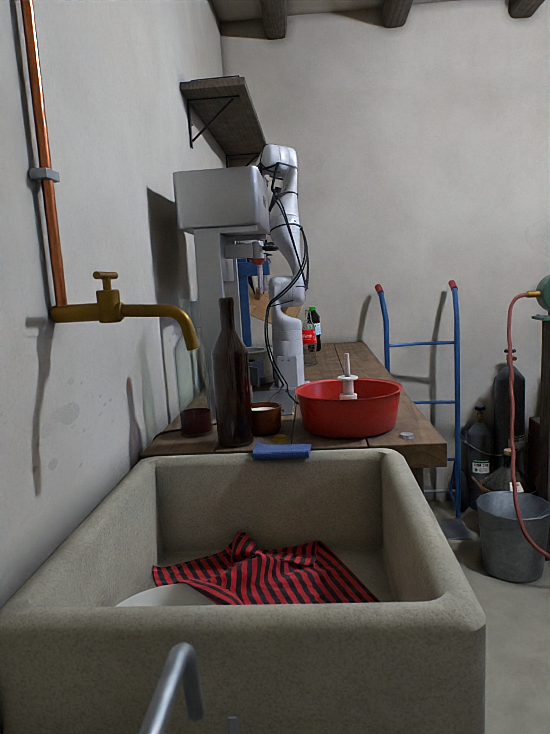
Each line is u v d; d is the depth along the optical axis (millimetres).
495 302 2726
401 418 1275
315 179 2686
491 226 2669
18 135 722
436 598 585
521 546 2065
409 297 2749
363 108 2620
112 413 1009
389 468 971
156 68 1426
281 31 2515
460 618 539
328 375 1892
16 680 571
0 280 665
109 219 1040
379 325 2781
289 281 1634
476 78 2567
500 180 2633
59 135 843
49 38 823
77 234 893
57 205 826
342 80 2605
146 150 1303
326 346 2686
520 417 2648
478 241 2684
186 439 1208
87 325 916
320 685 549
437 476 2889
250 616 556
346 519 1062
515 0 2423
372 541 1066
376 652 540
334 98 2621
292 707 555
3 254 674
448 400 2602
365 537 1066
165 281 1419
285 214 1572
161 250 1394
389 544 961
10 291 686
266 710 558
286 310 2018
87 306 778
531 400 2793
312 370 2013
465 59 2556
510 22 2519
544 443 2216
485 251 2690
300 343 1673
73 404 849
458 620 538
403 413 1319
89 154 957
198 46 2027
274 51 2604
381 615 546
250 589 942
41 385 753
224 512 1076
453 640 532
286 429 1239
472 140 2612
